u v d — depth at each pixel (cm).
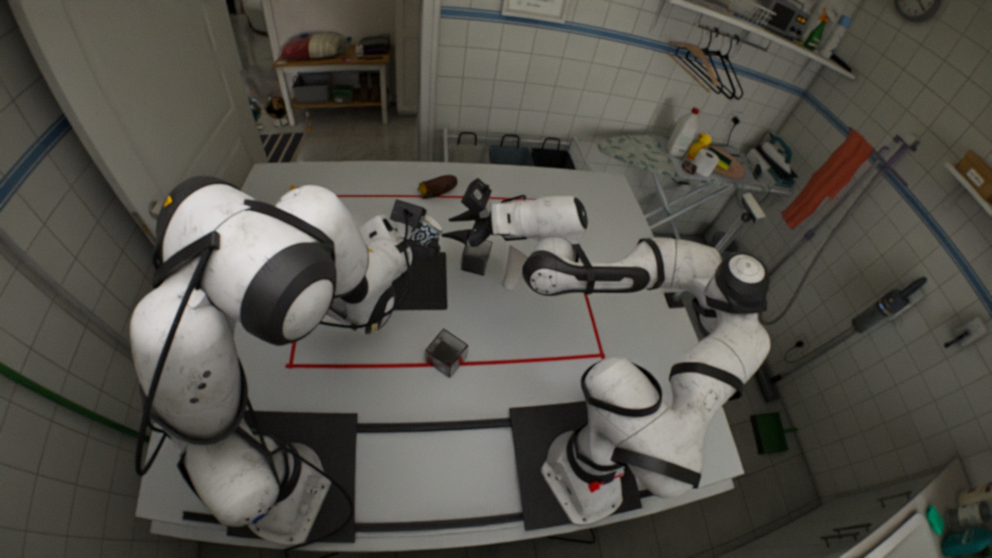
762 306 57.5
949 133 99.0
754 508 157.8
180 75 93.2
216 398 30.8
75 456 63.3
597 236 132.2
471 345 99.0
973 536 59.7
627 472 81.5
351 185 128.4
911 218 122.6
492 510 74.8
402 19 240.2
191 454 37.1
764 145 191.1
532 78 161.8
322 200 38.7
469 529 71.5
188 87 99.0
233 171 139.2
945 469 88.2
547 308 110.1
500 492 77.5
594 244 129.5
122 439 83.8
